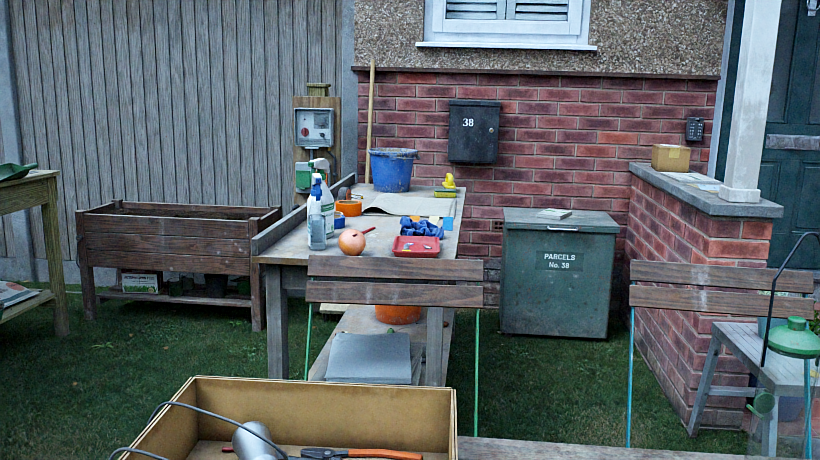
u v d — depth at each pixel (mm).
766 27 2180
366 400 976
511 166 3643
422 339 2779
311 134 3423
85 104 3853
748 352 1995
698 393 2363
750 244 2325
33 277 4129
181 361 2988
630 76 3437
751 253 2332
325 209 2031
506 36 3522
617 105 3511
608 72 3445
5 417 2442
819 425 2537
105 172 3933
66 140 3914
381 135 3682
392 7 3504
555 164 3617
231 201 3891
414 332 2856
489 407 2630
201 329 3383
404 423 981
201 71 3736
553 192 3651
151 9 3684
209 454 967
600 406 2665
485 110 3483
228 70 3719
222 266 3325
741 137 2267
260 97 3732
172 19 3688
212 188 3881
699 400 2350
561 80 3516
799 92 3499
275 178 3828
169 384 2761
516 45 3446
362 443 993
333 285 1504
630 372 1496
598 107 3523
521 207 3694
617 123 3533
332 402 980
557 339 3368
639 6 3371
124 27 3724
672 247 2775
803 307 1458
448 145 3545
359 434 989
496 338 3363
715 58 3387
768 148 3577
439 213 2484
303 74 3676
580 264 3247
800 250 3683
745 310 1477
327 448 993
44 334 3280
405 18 3509
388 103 3639
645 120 3513
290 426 993
